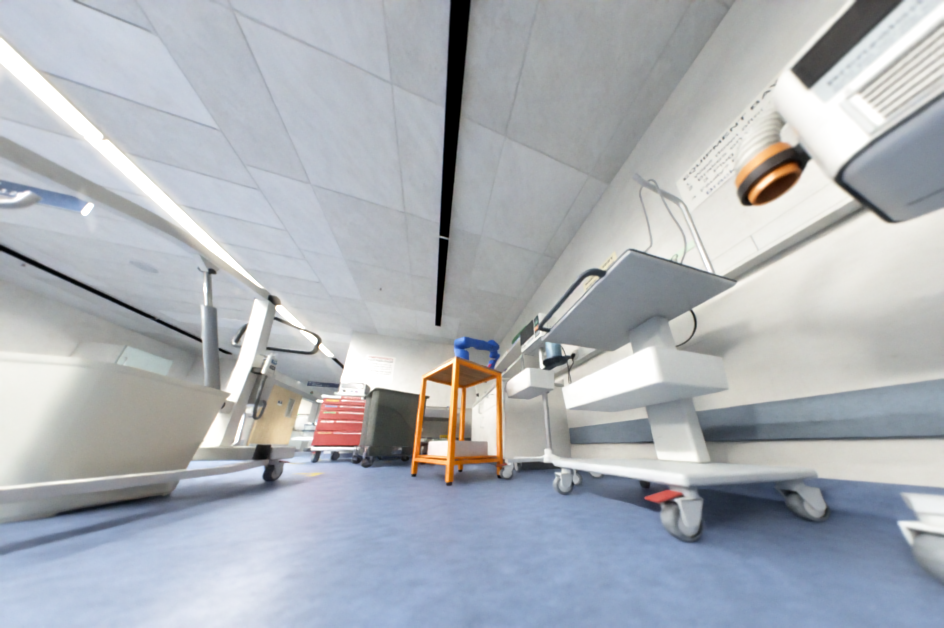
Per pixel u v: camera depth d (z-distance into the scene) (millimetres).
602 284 606
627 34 920
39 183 1441
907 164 230
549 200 1540
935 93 194
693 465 525
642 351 505
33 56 972
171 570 272
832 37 249
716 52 899
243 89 1062
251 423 4412
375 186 1457
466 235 1795
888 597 223
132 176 1370
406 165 1349
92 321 2889
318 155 1302
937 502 252
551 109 1125
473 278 2254
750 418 692
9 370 480
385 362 3279
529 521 451
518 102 1102
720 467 474
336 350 3939
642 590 234
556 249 1922
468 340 1312
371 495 692
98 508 546
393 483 918
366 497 664
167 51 960
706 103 918
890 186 251
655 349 486
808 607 210
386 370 3247
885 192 258
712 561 294
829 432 553
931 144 215
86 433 516
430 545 341
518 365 2145
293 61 984
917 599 221
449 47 927
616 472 492
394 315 2889
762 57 759
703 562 291
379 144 1255
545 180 1424
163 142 1247
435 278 2254
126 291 2442
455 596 225
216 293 2474
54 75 1025
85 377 518
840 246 574
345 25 900
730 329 777
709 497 664
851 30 237
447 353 3647
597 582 248
